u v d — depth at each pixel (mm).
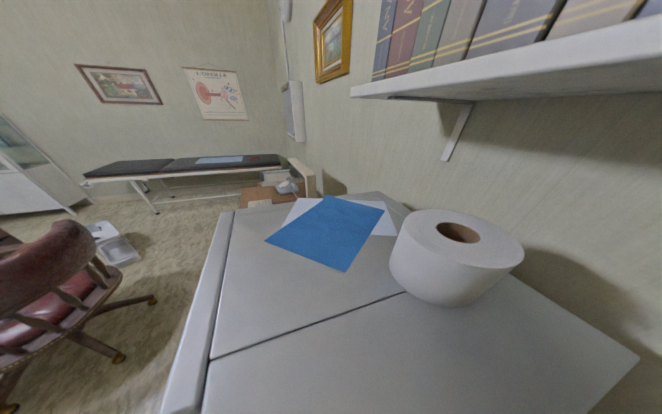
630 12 87
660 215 187
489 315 196
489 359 161
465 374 151
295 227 336
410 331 180
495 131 300
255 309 197
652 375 212
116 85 1873
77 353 956
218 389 140
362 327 182
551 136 244
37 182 1870
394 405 134
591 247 233
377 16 485
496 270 154
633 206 200
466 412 132
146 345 995
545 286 285
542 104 245
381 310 199
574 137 227
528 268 300
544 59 105
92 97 1873
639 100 184
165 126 2208
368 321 188
